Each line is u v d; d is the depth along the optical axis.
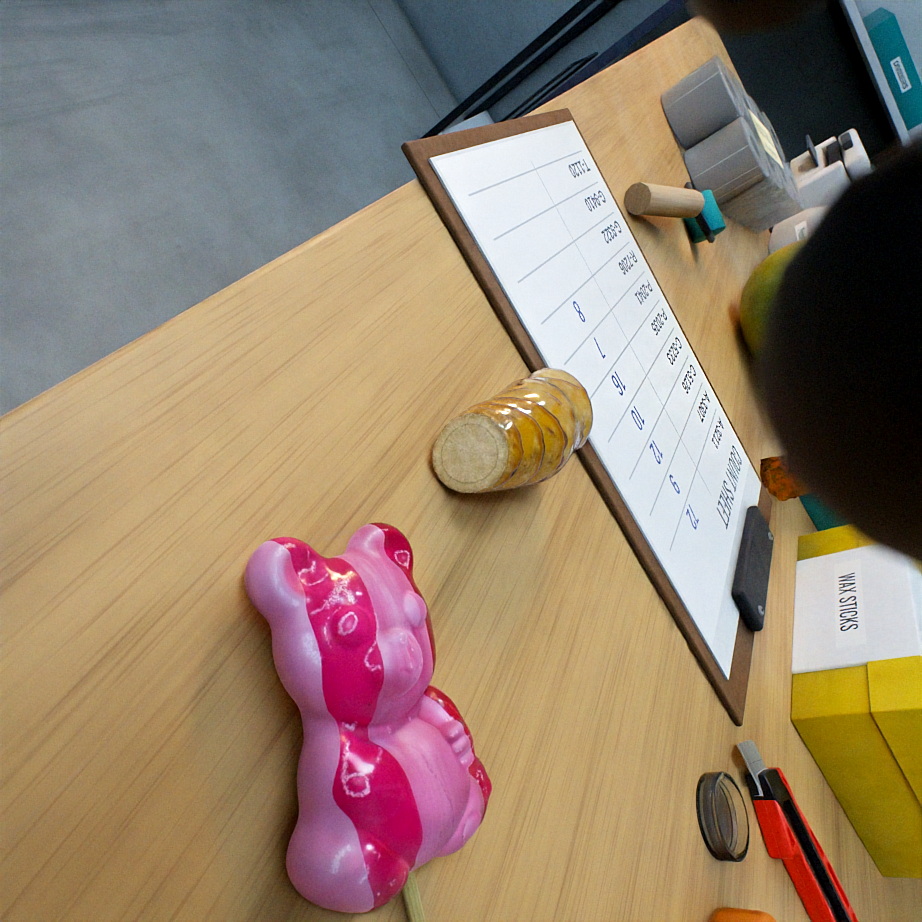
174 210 1.334
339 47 1.973
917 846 0.425
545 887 0.213
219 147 1.481
